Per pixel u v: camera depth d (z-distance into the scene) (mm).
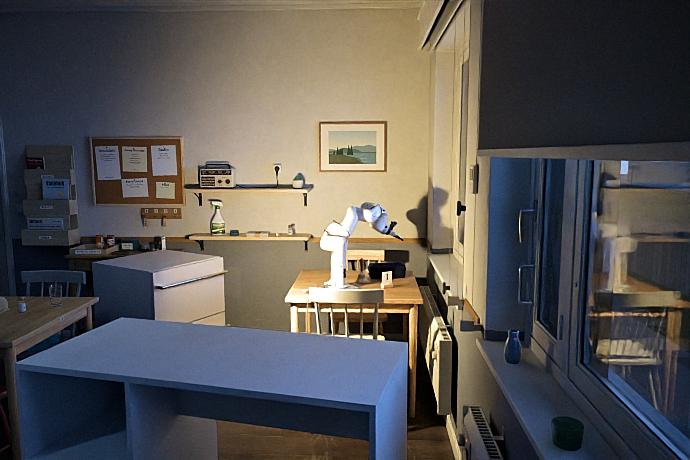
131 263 3697
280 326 4714
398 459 1903
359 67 4400
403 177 4496
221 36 4423
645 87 853
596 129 1034
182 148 4536
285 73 4435
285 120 4484
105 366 1813
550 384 1809
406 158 4475
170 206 4625
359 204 4543
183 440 2048
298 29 4386
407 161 4478
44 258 4739
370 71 4400
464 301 2658
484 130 2047
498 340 2230
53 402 1993
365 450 3024
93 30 4468
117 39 4468
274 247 4626
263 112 4485
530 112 1459
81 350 1962
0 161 4629
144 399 1814
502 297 2207
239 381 1685
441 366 2929
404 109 4425
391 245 4574
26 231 4540
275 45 4411
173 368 1791
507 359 1986
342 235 3496
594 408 1541
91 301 3254
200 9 4370
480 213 2328
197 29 4425
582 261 1644
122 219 4661
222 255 4658
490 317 2220
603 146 988
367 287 3536
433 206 4116
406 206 4526
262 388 1634
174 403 1982
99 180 4614
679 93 760
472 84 2530
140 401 1794
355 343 2016
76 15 4460
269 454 2989
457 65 3976
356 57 4391
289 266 4641
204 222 4629
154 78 4493
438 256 4041
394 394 1790
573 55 1154
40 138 4605
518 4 1594
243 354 1911
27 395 1884
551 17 1300
